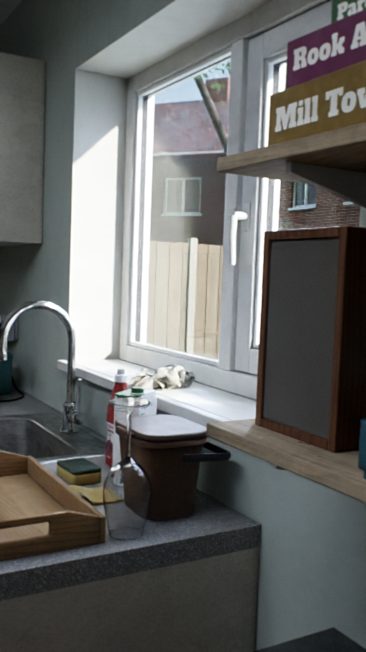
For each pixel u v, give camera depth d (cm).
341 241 73.2
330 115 69.7
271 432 83.3
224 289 161.5
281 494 115.8
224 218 161.5
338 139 66.1
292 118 75.1
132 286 207.5
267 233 84.6
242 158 80.3
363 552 99.2
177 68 180.8
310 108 72.4
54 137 215.6
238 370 158.8
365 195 81.5
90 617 105.0
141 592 109.3
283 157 73.7
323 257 76.3
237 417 131.3
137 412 137.2
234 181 157.6
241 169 82.4
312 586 109.0
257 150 77.7
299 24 139.0
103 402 182.3
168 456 118.5
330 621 105.3
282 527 115.6
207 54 167.7
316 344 77.4
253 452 78.6
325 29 71.4
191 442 119.7
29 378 239.6
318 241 77.0
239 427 85.5
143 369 163.9
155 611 110.9
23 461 142.0
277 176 86.9
